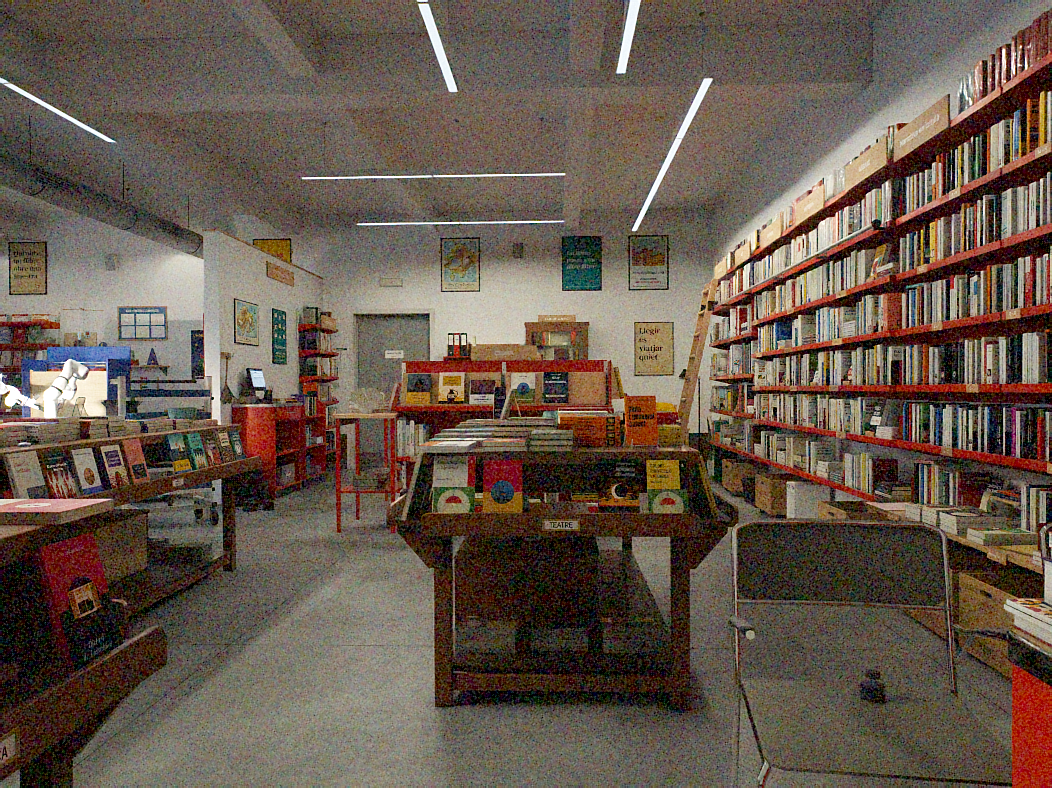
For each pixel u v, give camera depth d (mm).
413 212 9671
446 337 10959
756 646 3375
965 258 3620
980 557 3738
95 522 1395
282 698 2833
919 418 4133
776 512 6551
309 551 5403
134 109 5734
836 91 5454
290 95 5477
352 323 10993
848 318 5159
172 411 4673
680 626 2710
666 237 10807
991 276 3461
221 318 7677
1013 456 3286
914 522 1768
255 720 2646
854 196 5229
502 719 2644
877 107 5224
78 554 1309
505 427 2927
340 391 11029
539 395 6188
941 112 3812
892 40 4988
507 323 10923
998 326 3779
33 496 2851
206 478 4104
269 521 6642
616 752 2400
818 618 3779
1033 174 3313
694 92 5293
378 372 11160
